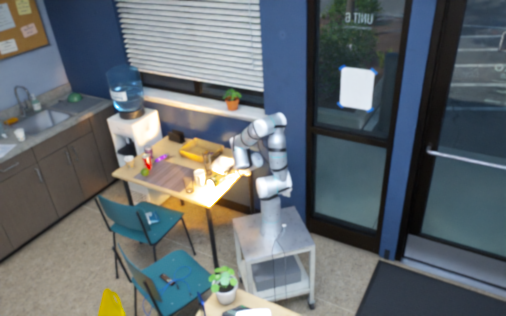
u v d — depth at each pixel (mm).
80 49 3915
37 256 3551
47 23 3928
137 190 3909
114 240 3137
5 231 3378
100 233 3756
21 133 3376
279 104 3085
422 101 2559
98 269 3380
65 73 4213
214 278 1793
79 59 3994
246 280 2908
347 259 3316
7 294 3213
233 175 2846
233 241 3566
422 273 3153
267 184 2493
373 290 3033
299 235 2694
